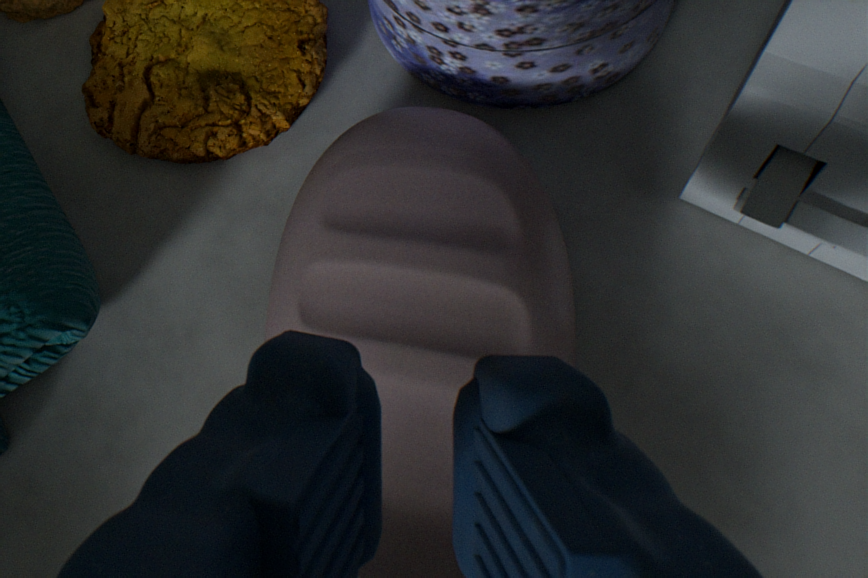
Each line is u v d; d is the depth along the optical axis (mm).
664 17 204
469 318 177
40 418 233
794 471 172
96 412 228
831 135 137
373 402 130
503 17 184
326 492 113
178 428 219
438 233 186
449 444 169
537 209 188
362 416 128
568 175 212
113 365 232
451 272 180
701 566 93
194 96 249
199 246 239
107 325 238
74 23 291
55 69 285
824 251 180
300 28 245
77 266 223
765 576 166
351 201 199
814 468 171
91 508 218
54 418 232
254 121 237
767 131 146
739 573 92
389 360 177
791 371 179
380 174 199
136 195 253
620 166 209
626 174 207
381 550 170
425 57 218
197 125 243
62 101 278
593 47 194
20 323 208
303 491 107
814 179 150
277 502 105
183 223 244
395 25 218
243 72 249
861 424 171
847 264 179
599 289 198
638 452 115
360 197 198
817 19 126
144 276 241
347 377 126
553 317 177
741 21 213
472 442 124
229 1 259
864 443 170
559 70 202
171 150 244
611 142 212
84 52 284
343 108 242
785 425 175
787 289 185
